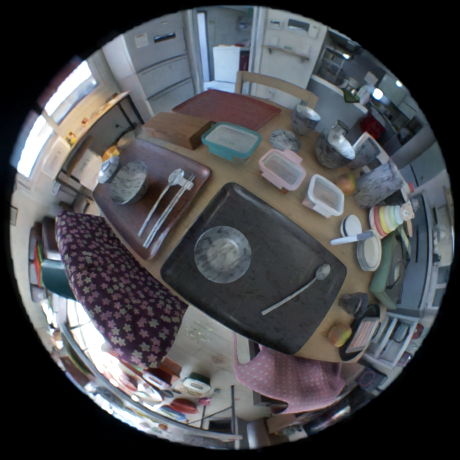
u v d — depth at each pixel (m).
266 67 0.629
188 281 0.277
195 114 0.403
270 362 0.202
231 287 0.276
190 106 0.421
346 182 0.290
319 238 0.309
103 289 0.167
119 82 0.514
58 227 0.141
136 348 0.118
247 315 0.262
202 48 0.848
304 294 0.272
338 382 0.121
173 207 0.313
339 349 0.224
